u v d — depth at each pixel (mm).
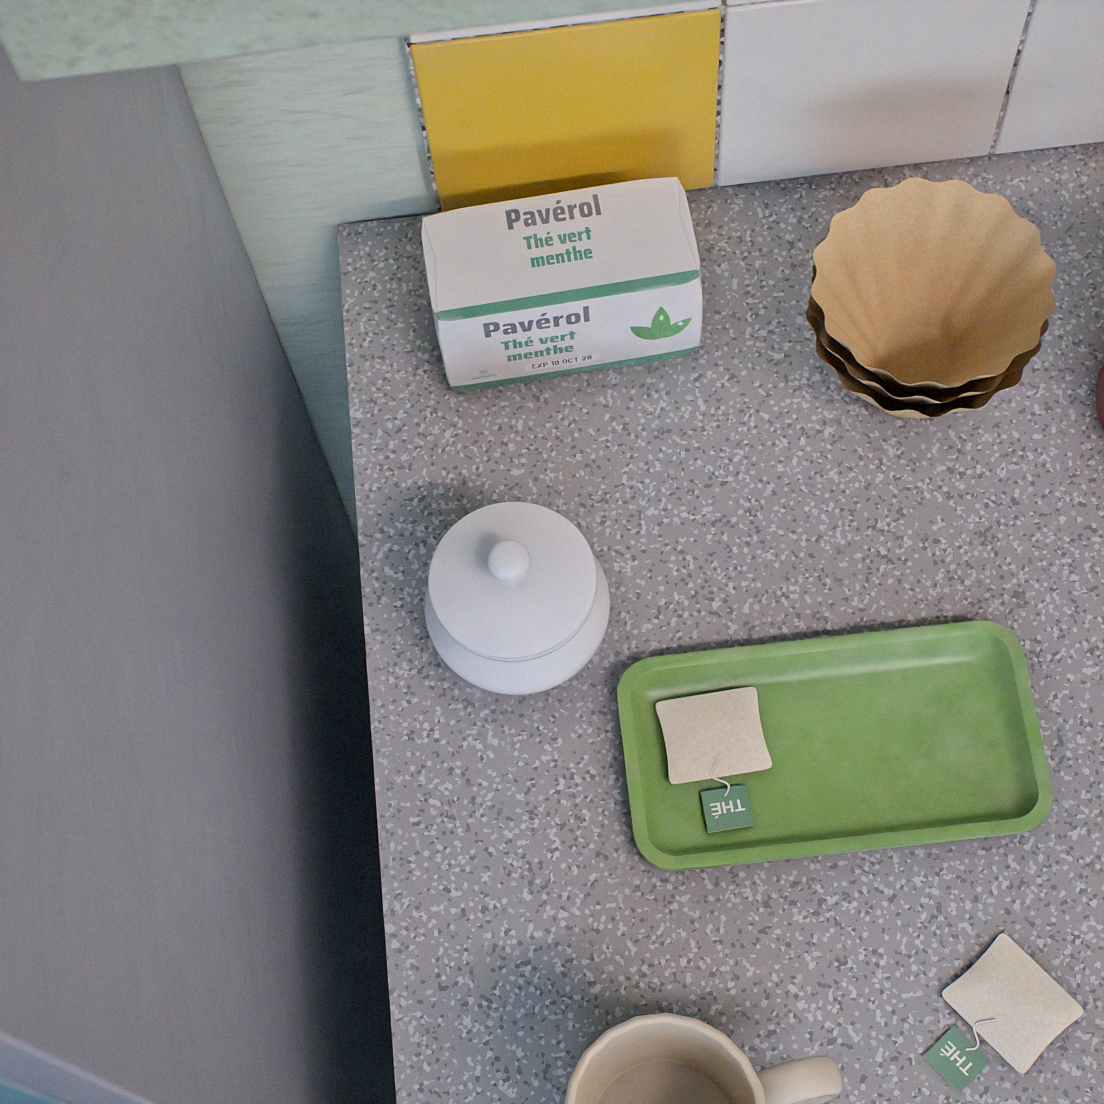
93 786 597
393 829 898
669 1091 839
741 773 896
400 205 1022
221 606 848
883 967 860
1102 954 856
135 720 662
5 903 497
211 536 843
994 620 920
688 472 961
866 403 970
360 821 1251
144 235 773
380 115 947
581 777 902
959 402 935
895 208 904
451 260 929
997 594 926
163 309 794
